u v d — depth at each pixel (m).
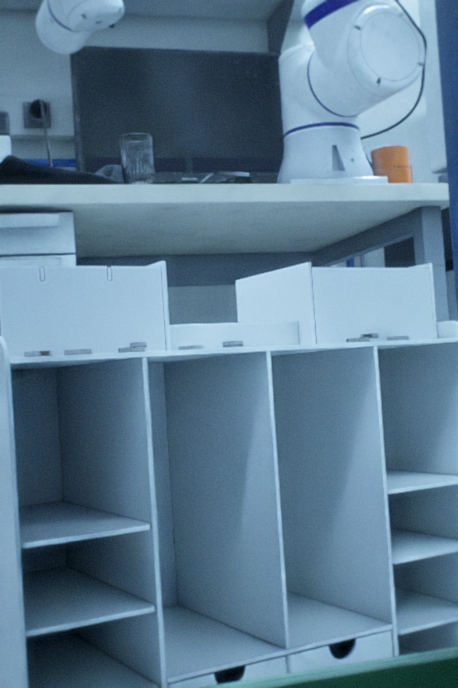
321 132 1.833
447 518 0.926
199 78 2.263
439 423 0.931
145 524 0.723
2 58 2.351
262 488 0.799
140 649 0.753
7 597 0.688
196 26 2.496
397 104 2.648
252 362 0.805
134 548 0.756
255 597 0.816
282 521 0.989
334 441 0.900
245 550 0.829
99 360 0.755
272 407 0.784
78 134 2.176
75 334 0.740
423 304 0.921
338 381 0.891
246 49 2.532
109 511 0.802
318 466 0.926
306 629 0.832
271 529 0.788
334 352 0.895
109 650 0.814
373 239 2.116
